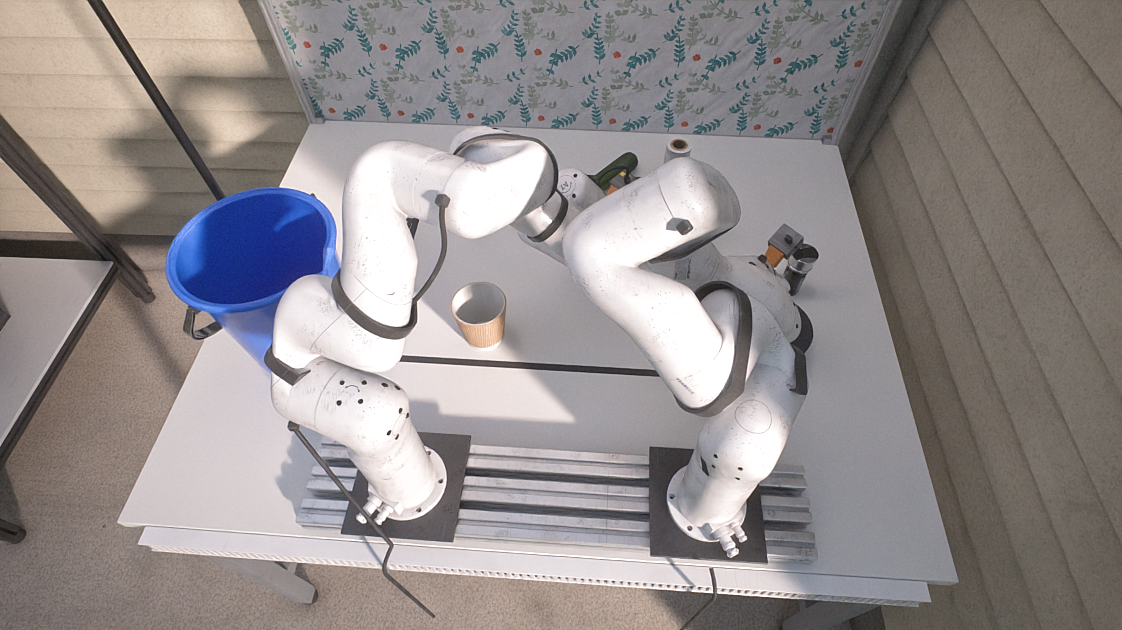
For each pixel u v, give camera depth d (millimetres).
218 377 1163
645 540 947
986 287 1130
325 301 707
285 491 1035
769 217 1396
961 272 1201
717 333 674
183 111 1738
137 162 1895
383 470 826
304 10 1360
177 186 1975
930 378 1298
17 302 1965
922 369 1328
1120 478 828
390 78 1490
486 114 1558
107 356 2135
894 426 1097
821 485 1036
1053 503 942
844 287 1279
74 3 1483
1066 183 948
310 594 1635
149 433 1966
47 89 1690
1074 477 911
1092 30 899
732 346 680
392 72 1475
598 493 991
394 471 841
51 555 1749
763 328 712
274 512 1015
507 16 1340
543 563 969
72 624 1645
